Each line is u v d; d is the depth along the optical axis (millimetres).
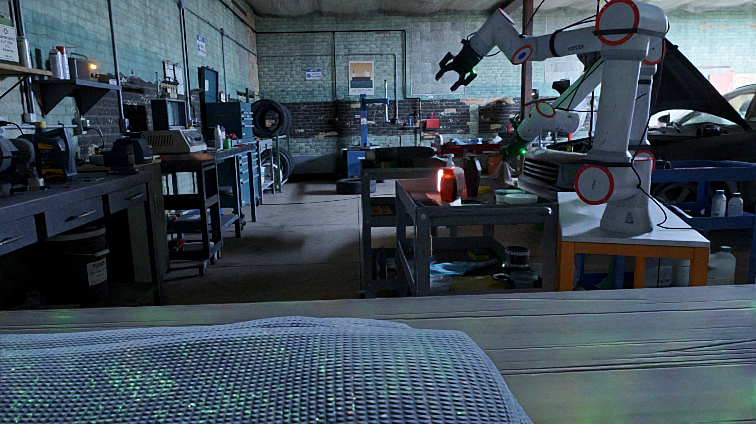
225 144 5105
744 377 151
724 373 154
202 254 3962
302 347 161
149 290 2961
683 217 2808
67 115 3436
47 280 3081
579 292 229
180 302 3396
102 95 3580
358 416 126
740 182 4150
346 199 7765
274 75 10394
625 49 1336
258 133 8880
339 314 210
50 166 2491
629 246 1456
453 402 133
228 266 4242
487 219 1654
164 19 5261
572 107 2045
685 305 210
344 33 10304
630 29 1308
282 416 127
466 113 10673
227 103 6423
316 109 10542
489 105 10663
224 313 214
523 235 5098
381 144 10715
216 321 205
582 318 199
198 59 6391
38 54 3127
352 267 4121
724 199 2803
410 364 152
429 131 10707
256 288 3650
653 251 1439
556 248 1675
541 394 145
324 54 10341
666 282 2990
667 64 4506
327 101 10527
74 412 130
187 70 5882
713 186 4190
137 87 4560
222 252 4711
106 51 3999
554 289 1702
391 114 10618
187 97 5880
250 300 3403
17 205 1805
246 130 6753
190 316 211
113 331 182
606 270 3869
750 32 10603
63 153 2479
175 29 5585
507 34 1680
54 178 2499
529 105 8620
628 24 1311
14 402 133
